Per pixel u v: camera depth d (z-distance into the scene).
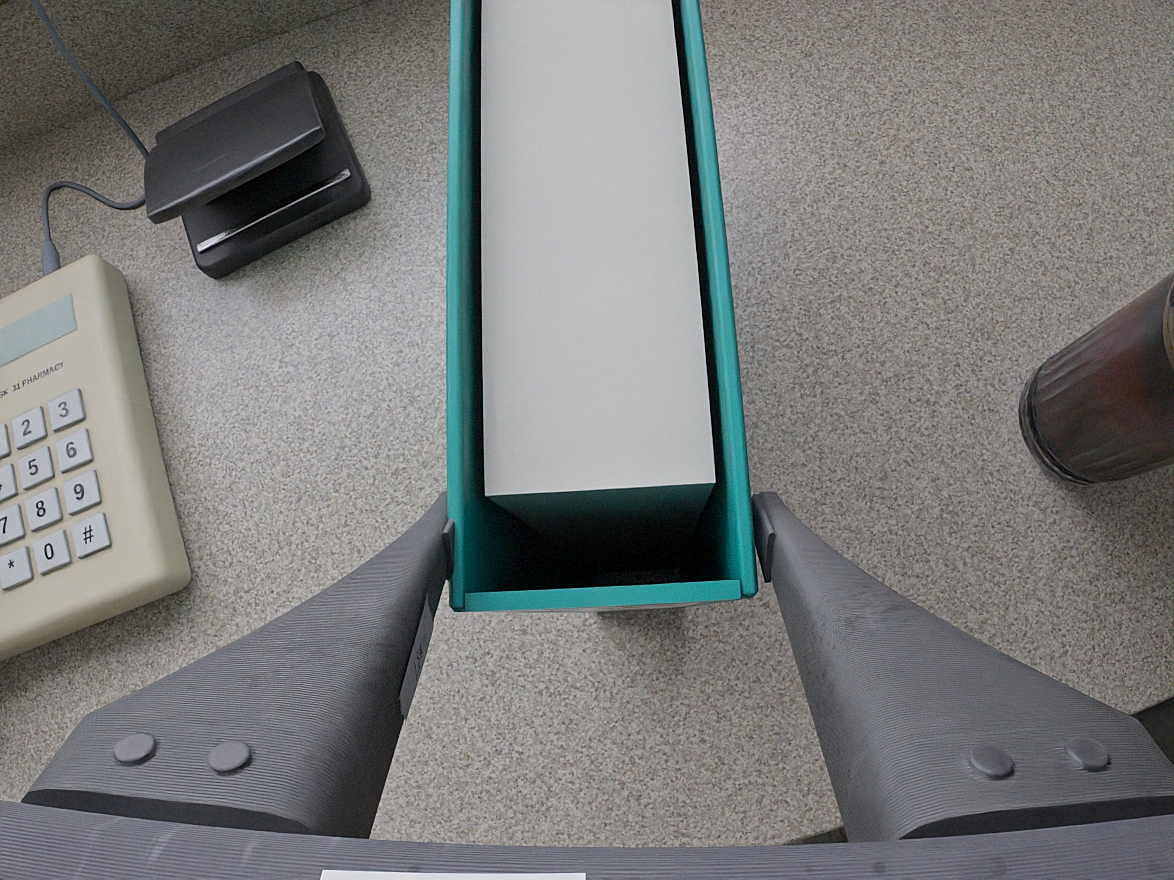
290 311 0.467
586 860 0.059
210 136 0.427
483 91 0.159
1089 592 0.397
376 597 0.107
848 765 0.084
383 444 0.445
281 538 0.439
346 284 0.468
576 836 0.394
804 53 0.477
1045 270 0.436
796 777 0.391
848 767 0.084
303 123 0.412
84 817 0.062
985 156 0.453
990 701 0.082
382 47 0.503
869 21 0.479
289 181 0.468
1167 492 0.404
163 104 0.510
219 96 0.507
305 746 0.079
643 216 0.150
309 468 0.446
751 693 0.402
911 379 0.429
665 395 0.142
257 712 0.082
